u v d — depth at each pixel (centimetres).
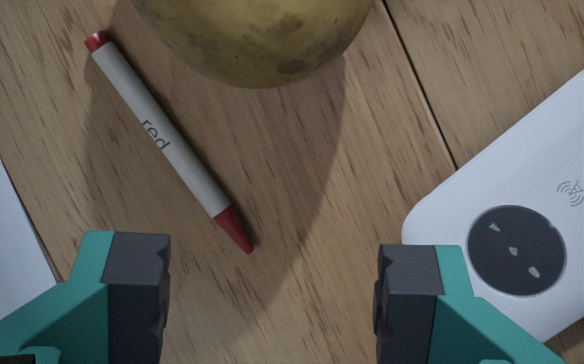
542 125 29.1
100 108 35.8
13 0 35.6
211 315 37.0
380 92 31.8
